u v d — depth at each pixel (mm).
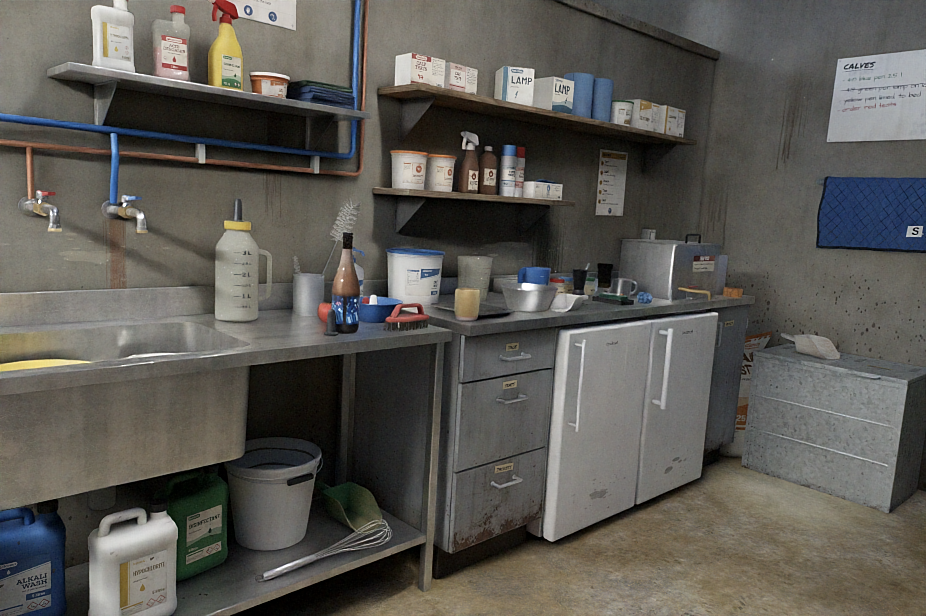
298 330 2070
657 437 3062
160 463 1704
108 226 2033
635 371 2866
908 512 3249
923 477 3523
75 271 1992
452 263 2967
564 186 3395
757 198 4039
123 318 2083
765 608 2365
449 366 2299
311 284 2328
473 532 2405
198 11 2120
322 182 2487
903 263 3531
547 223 3349
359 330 2126
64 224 1957
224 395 1785
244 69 2239
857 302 3691
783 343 3977
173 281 2181
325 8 2401
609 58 3490
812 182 3820
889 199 3459
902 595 2512
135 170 2061
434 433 2259
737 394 3658
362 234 2634
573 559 2610
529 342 2464
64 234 1960
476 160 2789
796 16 3838
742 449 3815
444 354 2314
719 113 4177
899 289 3550
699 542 2811
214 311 2269
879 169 3586
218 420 1786
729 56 4116
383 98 2612
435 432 2261
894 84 3514
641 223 3891
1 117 1789
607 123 3164
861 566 2703
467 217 2988
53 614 1735
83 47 1929
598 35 3406
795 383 3482
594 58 3411
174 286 2185
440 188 2662
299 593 2285
